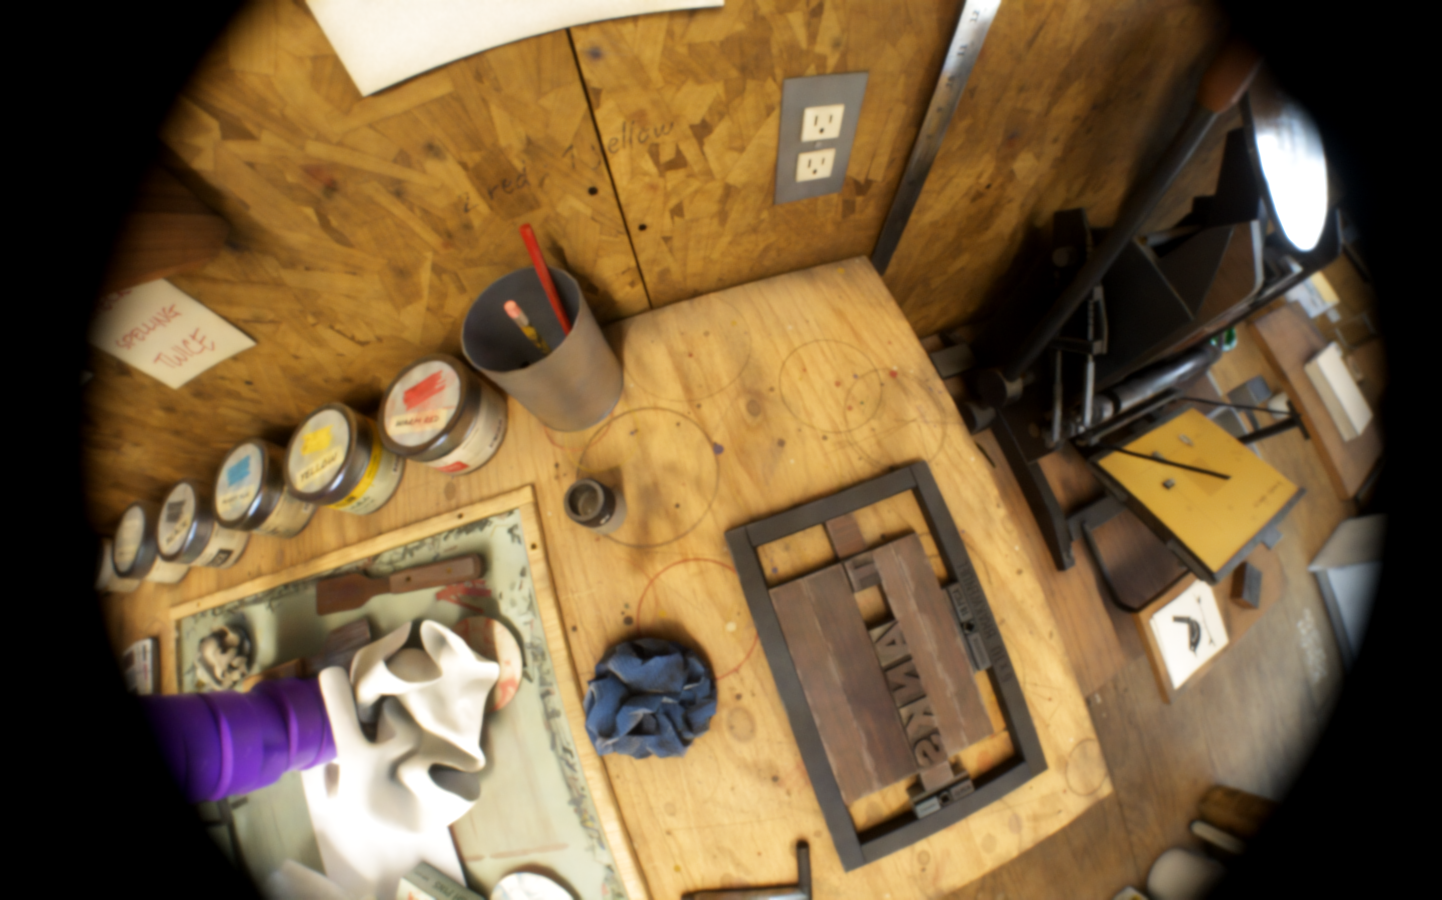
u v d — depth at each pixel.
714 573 0.326
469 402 0.310
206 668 0.241
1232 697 0.942
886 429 0.366
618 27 0.177
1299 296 1.221
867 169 0.331
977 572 0.321
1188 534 0.379
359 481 0.305
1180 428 0.493
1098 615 0.547
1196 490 0.416
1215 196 0.302
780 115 0.260
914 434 0.364
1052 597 0.562
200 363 0.227
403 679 0.231
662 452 0.362
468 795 0.238
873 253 0.453
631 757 0.276
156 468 0.287
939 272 0.534
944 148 0.326
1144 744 0.930
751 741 0.281
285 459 0.290
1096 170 0.397
